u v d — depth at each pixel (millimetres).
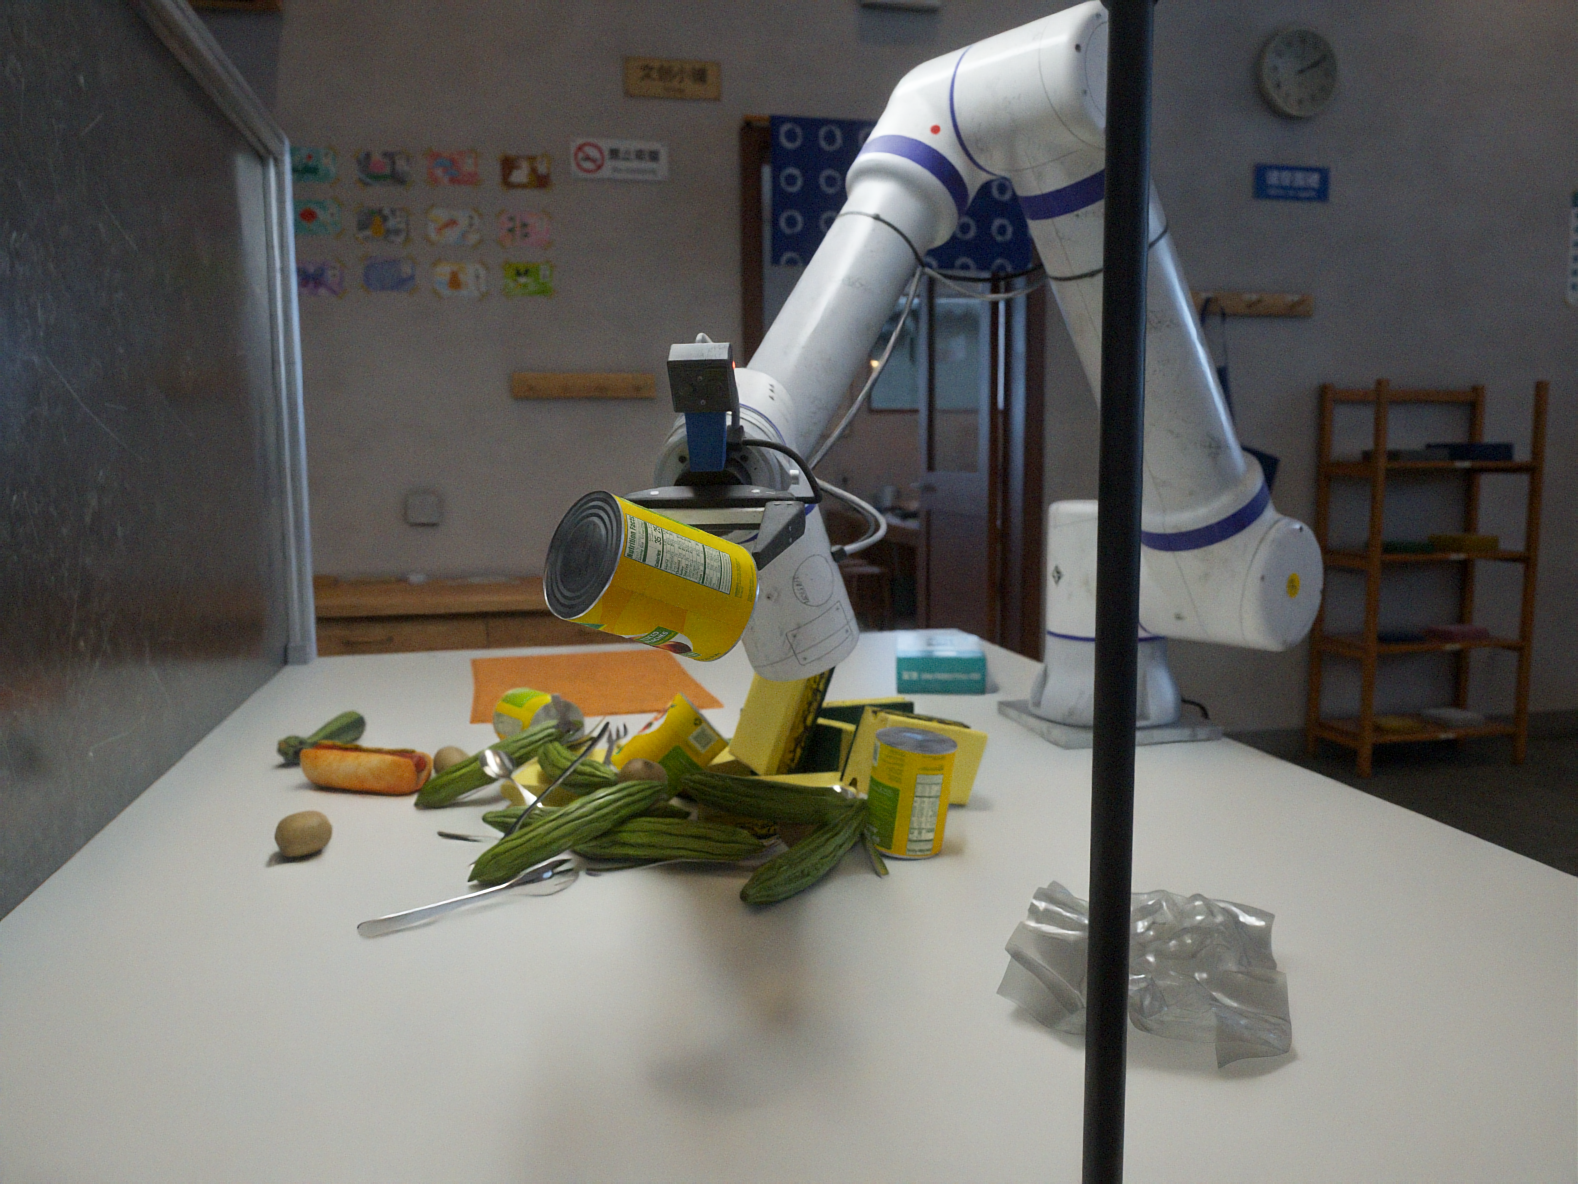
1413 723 4218
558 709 1338
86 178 1189
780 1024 764
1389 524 4384
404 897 988
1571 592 4600
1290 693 4373
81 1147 629
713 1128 646
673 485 828
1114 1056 513
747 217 3730
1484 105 4274
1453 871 1030
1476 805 3778
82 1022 769
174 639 1438
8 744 968
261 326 1989
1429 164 4251
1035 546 4071
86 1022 769
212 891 1003
